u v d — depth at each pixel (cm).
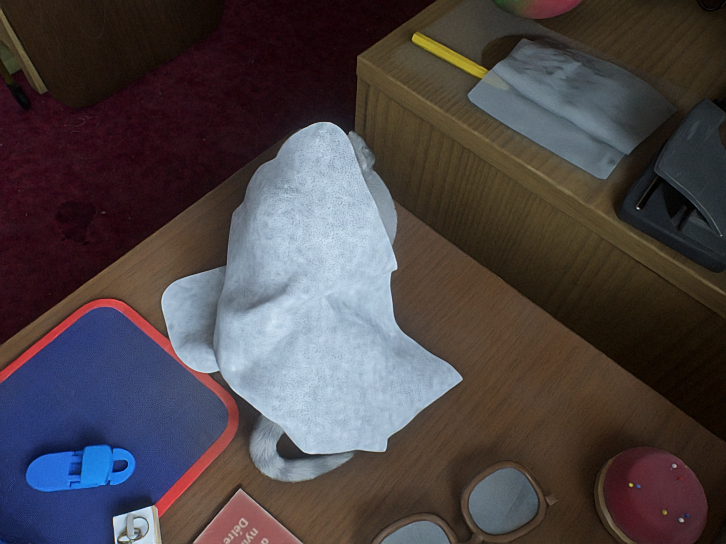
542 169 59.3
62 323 46.8
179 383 44.8
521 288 73.7
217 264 50.6
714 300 54.2
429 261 51.9
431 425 44.6
